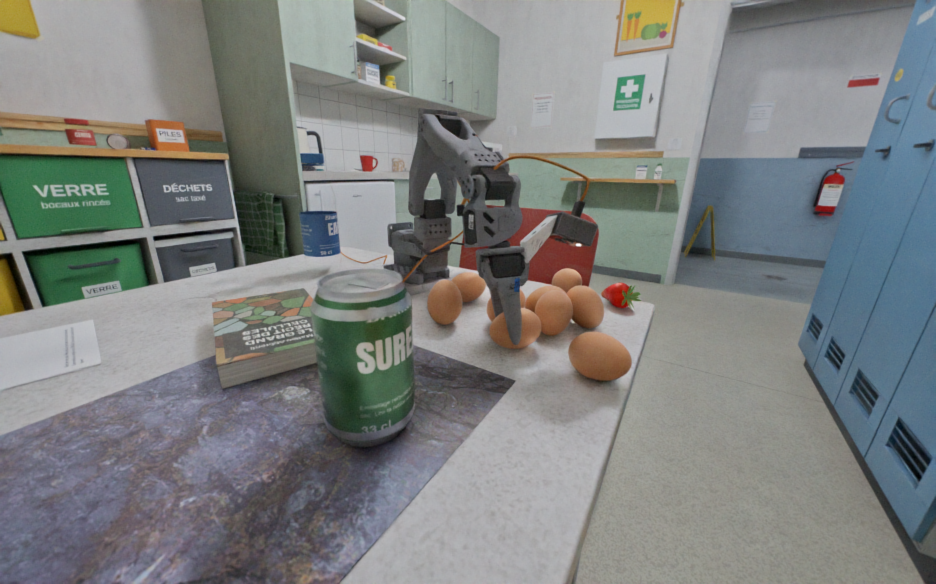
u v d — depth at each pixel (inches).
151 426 10.27
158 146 58.72
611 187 122.83
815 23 130.41
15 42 49.03
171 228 55.47
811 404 58.75
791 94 138.32
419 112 18.10
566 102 123.84
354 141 98.96
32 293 44.62
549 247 36.70
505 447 9.76
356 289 8.74
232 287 22.38
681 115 107.29
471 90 120.39
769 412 56.61
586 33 115.37
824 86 133.10
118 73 57.98
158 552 6.93
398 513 7.79
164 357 14.08
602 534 37.13
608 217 125.80
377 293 8.38
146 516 7.64
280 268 26.76
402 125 113.39
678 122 108.12
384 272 10.09
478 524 7.62
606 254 129.35
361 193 75.04
